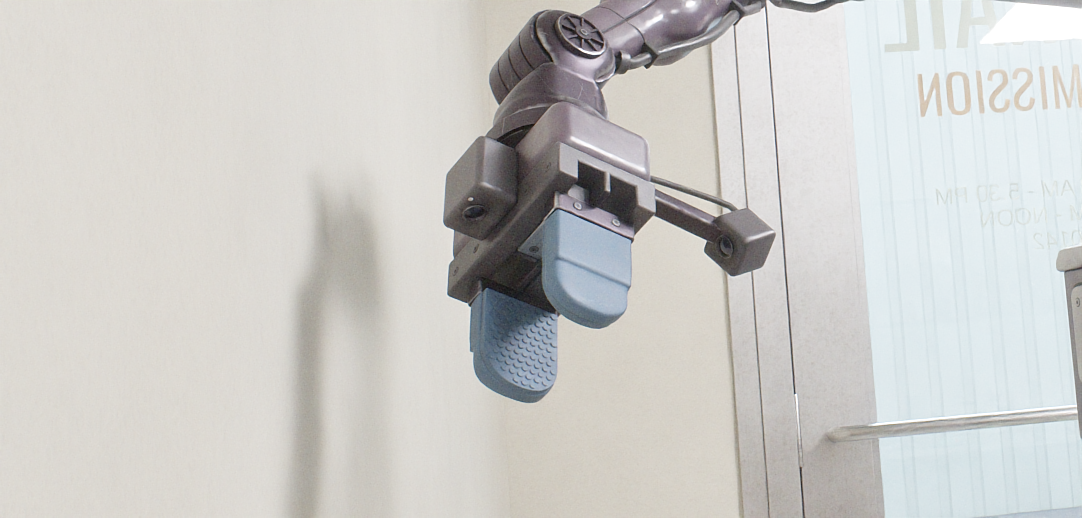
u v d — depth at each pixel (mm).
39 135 496
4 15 472
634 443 2751
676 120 2840
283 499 833
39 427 480
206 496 674
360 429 1109
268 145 849
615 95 2831
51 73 510
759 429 2777
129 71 598
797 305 2824
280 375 844
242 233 773
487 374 894
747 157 2836
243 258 772
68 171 521
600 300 879
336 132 1081
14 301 466
